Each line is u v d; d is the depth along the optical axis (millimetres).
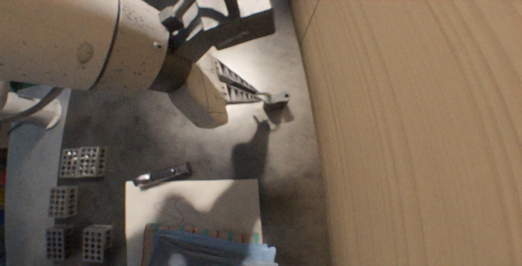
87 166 318
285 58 389
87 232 287
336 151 280
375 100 176
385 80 158
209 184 326
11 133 446
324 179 339
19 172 417
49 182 410
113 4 65
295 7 406
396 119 150
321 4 268
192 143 347
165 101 369
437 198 112
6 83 90
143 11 78
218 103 150
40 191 404
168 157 340
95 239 279
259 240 293
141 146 346
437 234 110
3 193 862
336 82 259
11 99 339
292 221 309
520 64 64
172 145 346
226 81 208
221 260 261
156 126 356
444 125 106
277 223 308
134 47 77
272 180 327
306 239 300
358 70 200
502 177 74
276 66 385
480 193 84
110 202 320
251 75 380
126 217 312
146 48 82
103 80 78
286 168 332
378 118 174
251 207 315
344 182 258
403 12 124
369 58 177
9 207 393
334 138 285
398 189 150
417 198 129
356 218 224
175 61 108
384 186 170
